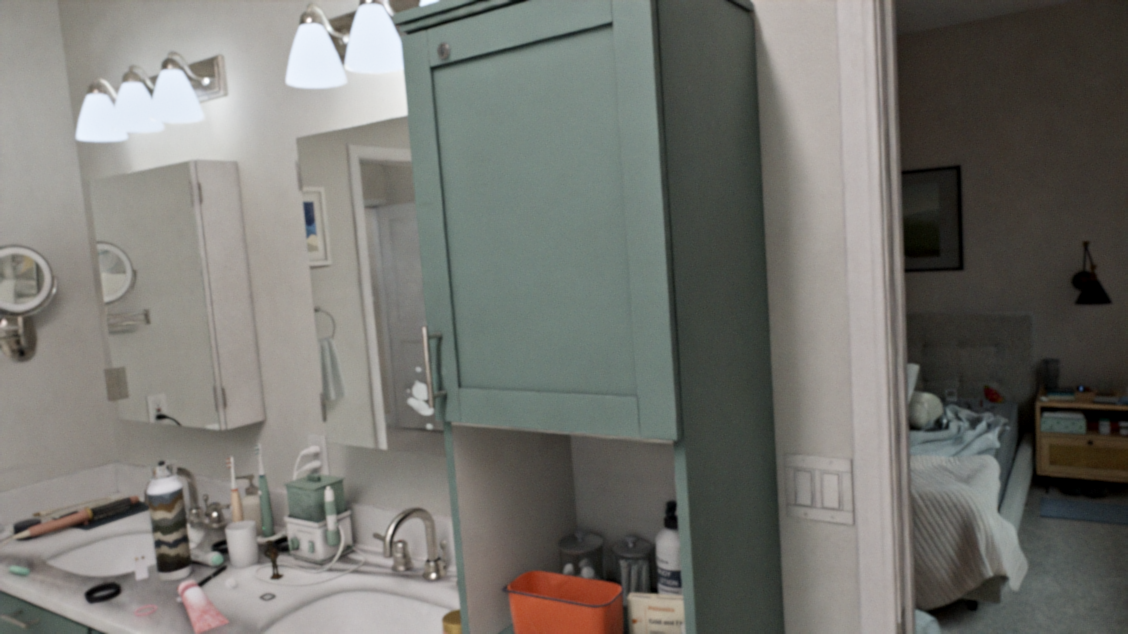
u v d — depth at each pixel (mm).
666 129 1063
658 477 1539
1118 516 4064
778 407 1402
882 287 1274
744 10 1323
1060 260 4721
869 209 1266
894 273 1305
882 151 1258
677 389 1087
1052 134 4667
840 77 1264
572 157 1131
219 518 2249
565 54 1117
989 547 3064
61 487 2541
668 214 1069
